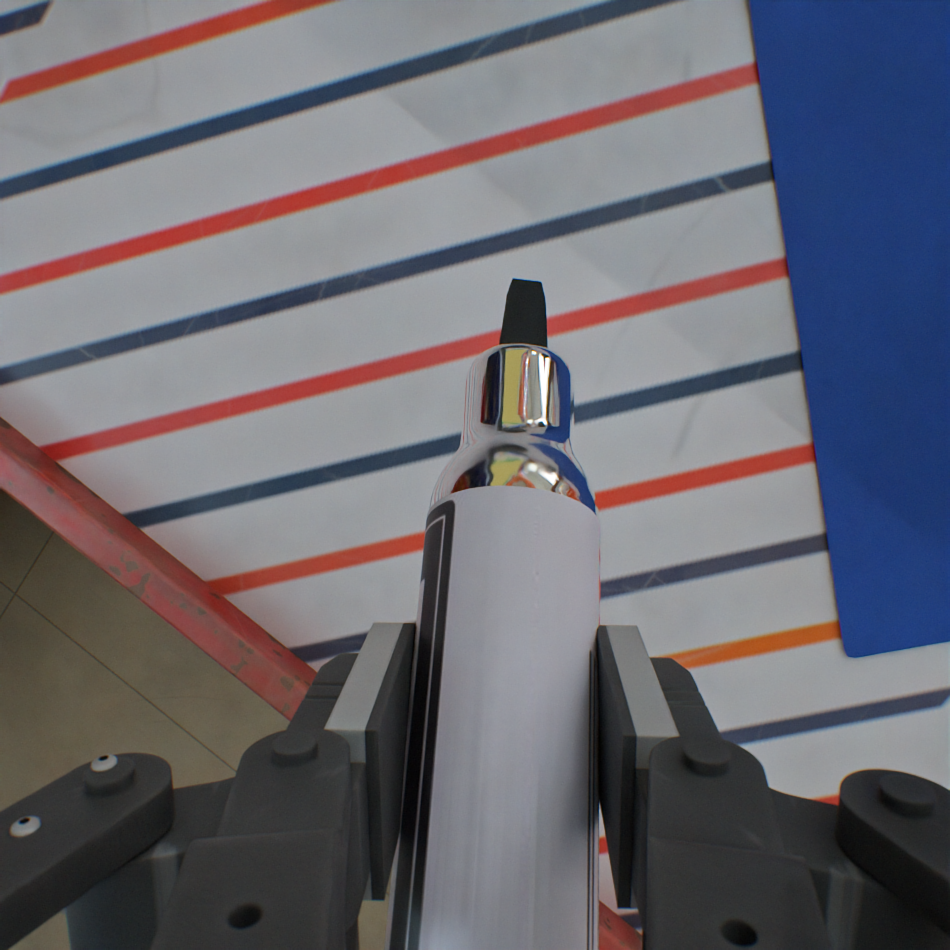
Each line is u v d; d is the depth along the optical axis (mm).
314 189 237
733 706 245
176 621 242
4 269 248
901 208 222
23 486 241
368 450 245
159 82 237
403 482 245
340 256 238
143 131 239
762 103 224
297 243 239
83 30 237
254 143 237
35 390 251
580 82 227
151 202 241
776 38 220
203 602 242
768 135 224
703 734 100
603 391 237
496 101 229
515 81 228
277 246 240
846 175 223
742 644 242
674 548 240
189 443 249
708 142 226
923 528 232
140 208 242
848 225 224
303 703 109
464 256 235
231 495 250
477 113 230
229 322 244
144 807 79
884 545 234
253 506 250
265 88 234
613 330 234
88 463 253
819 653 240
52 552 1111
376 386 242
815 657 241
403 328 239
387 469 245
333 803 78
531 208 232
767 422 234
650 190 229
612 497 240
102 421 251
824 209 224
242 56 234
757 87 223
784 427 233
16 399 252
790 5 218
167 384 248
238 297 242
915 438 229
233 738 1121
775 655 242
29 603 1123
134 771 82
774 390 232
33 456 246
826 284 227
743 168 226
